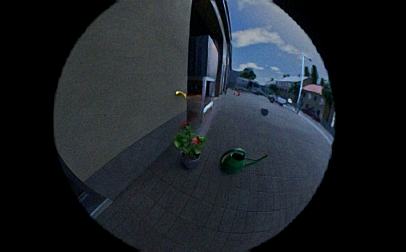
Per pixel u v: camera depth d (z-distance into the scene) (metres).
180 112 1.035
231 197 0.433
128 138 0.448
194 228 0.230
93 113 0.211
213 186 0.541
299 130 1.287
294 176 0.355
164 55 0.533
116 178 0.333
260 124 1.586
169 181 0.566
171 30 0.454
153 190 0.465
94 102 0.207
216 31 2.222
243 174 0.614
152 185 0.503
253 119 1.826
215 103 2.955
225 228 0.206
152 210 0.312
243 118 1.843
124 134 0.415
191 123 1.509
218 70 3.633
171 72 0.685
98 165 0.226
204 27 2.723
